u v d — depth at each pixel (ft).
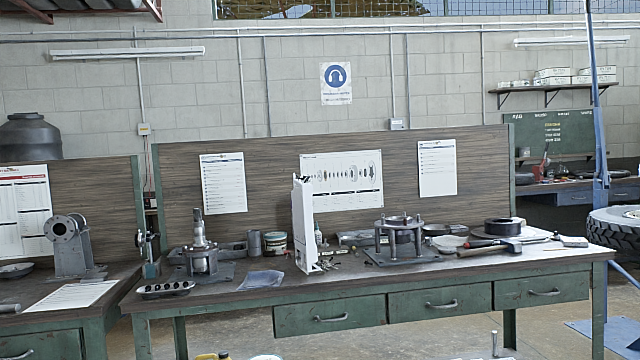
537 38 13.771
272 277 5.230
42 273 6.277
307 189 5.351
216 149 6.952
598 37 14.090
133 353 9.898
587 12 9.630
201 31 12.711
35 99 12.197
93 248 6.642
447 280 5.463
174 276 5.597
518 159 14.053
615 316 10.251
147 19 12.458
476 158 7.646
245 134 13.092
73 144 12.448
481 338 9.604
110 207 6.627
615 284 12.415
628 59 14.908
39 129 11.054
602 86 14.249
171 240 6.969
